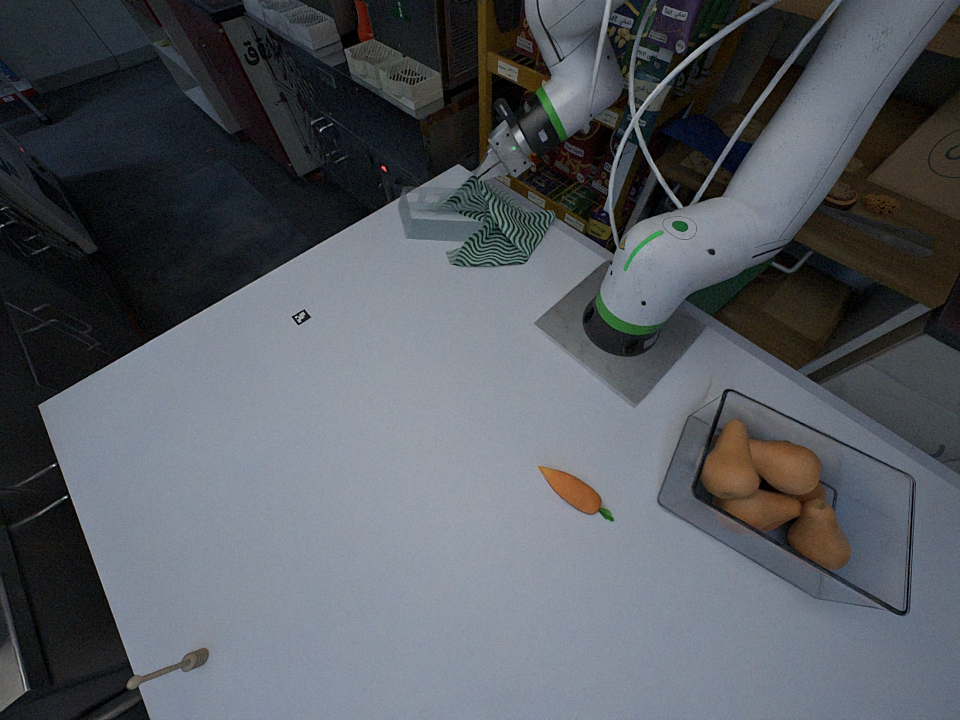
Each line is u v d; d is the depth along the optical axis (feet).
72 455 2.012
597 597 1.665
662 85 1.449
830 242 2.646
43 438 2.487
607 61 1.957
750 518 1.526
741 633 1.594
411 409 2.129
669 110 2.928
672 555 1.745
